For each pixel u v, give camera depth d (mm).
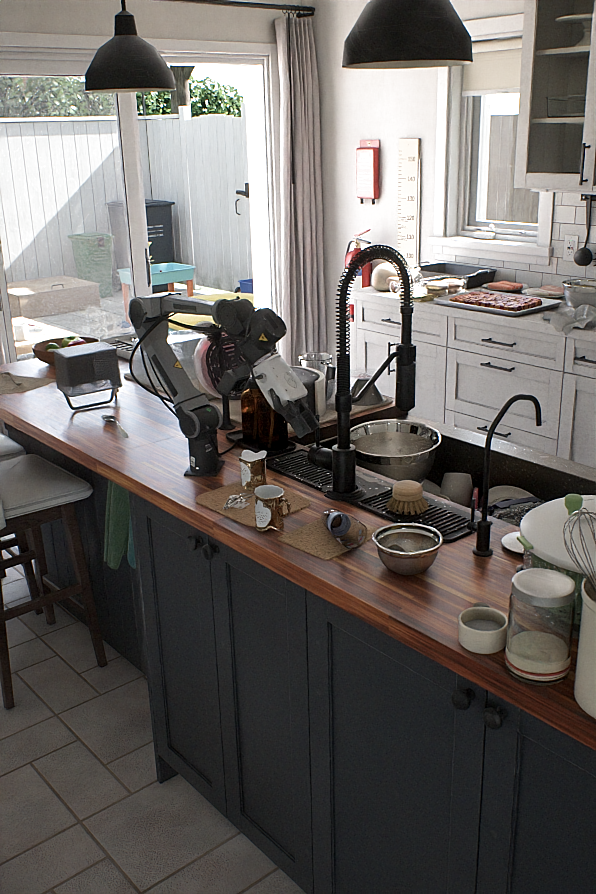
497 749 1358
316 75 5002
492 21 4068
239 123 8516
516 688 1268
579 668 1199
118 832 2255
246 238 8872
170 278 7841
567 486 2122
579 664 1199
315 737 1751
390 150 4752
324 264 5377
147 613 2214
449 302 3871
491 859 1431
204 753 2175
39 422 2466
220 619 1932
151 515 2067
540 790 1320
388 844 1660
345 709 1661
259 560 1714
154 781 2431
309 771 1800
